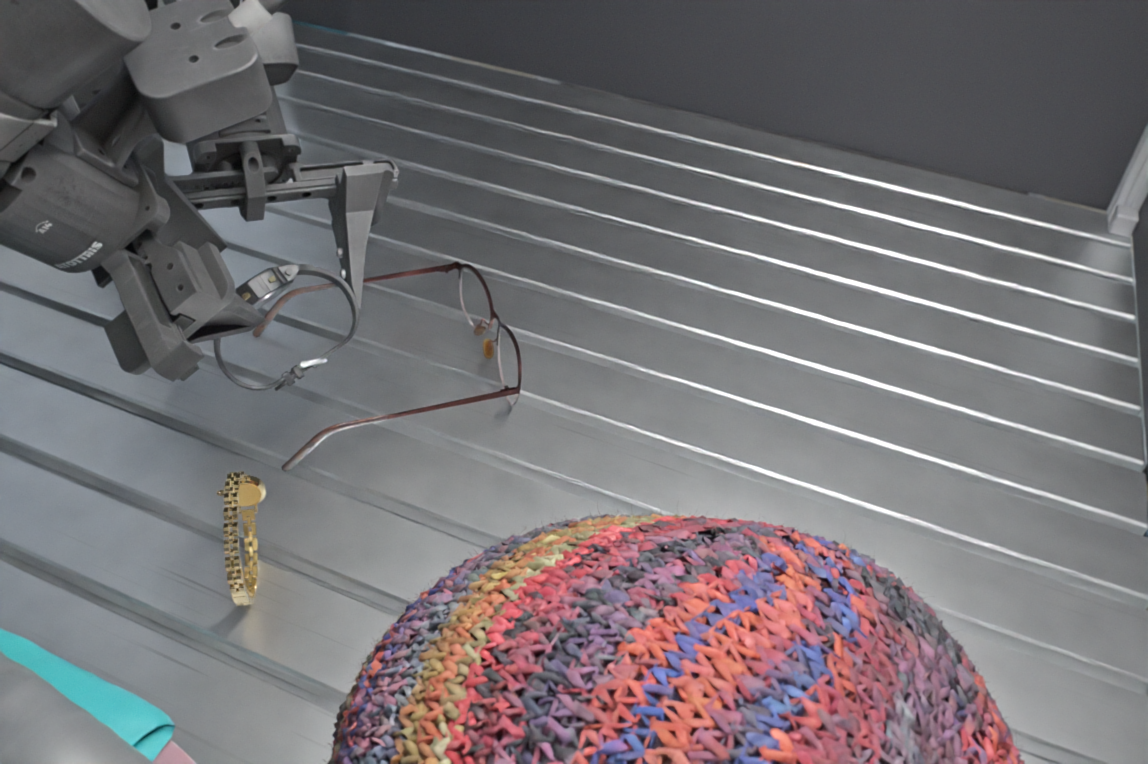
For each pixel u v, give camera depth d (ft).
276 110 1.815
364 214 1.800
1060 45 2.515
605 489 1.769
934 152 2.810
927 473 1.853
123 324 1.354
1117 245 2.589
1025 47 2.551
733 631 0.861
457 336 2.089
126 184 1.265
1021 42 2.548
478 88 3.092
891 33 2.665
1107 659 1.547
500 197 2.557
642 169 2.726
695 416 1.938
